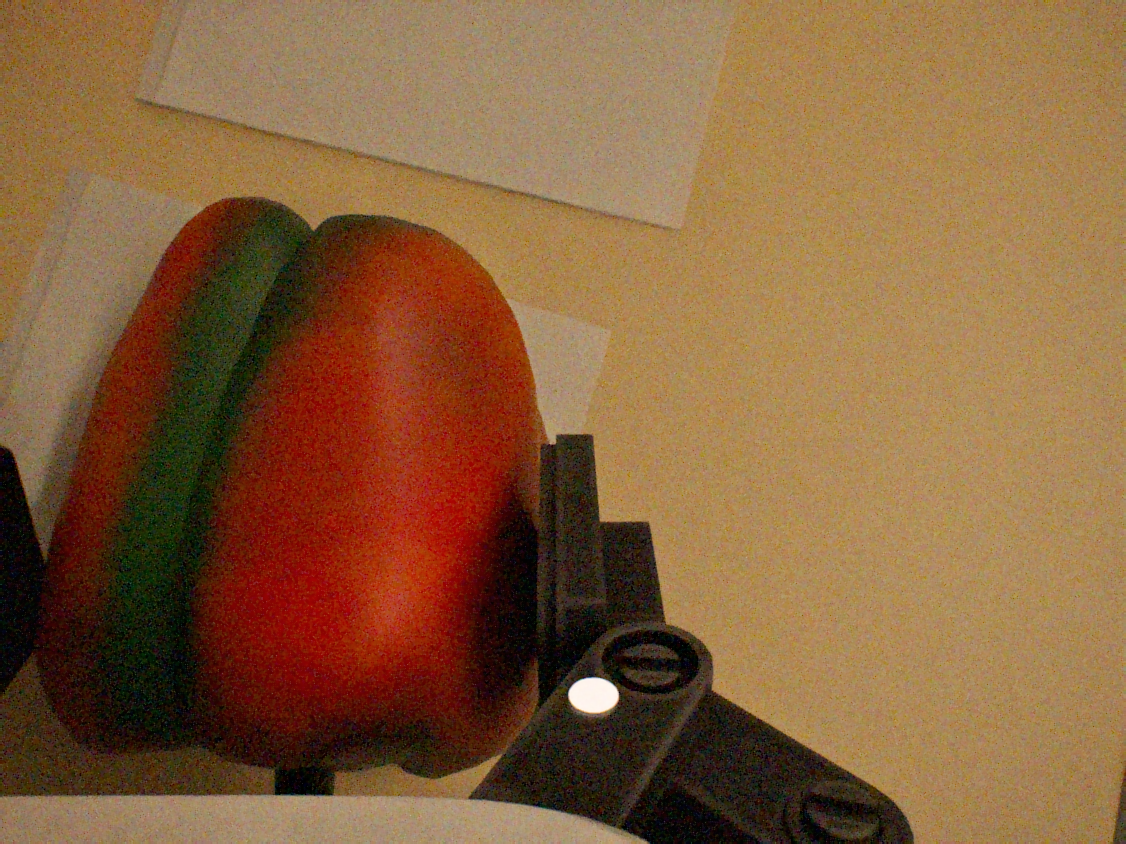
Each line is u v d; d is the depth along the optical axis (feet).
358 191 0.664
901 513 0.635
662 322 0.651
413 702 0.392
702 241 0.658
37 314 0.656
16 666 0.444
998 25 0.673
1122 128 0.664
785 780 0.291
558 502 0.382
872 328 0.649
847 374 0.646
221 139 0.669
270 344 0.433
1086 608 0.627
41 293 0.658
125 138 0.670
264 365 0.425
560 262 0.657
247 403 0.419
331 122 0.670
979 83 0.669
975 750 0.617
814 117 0.667
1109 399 0.642
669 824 0.299
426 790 0.618
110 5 0.682
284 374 0.418
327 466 0.400
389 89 0.672
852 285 0.653
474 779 0.618
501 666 0.415
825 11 0.676
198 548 0.403
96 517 0.421
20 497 0.448
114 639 0.415
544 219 0.660
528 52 0.675
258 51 0.677
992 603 0.628
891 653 0.625
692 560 0.633
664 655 0.316
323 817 0.229
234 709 0.384
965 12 0.675
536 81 0.672
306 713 0.383
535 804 0.261
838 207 0.659
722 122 0.667
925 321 0.650
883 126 0.666
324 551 0.389
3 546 0.434
